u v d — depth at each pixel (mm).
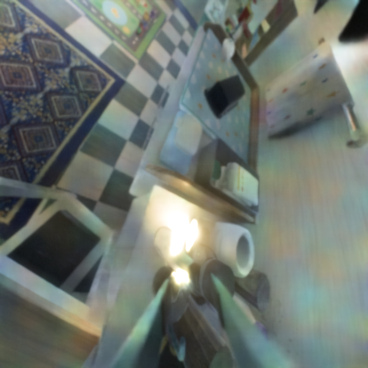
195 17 1919
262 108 667
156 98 1377
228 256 273
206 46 526
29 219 704
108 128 1041
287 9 542
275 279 354
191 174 398
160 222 314
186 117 316
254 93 732
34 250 552
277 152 497
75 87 941
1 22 749
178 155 324
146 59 1381
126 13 1316
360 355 205
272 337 312
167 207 331
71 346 176
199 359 186
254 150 572
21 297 157
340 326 233
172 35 1707
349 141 315
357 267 241
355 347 212
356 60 365
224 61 575
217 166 400
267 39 645
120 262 412
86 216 758
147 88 1328
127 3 1344
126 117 1146
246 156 567
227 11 1049
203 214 401
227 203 368
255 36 735
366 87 324
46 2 908
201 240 325
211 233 343
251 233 471
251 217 438
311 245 314
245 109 652
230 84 461
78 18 1027
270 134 481
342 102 310
